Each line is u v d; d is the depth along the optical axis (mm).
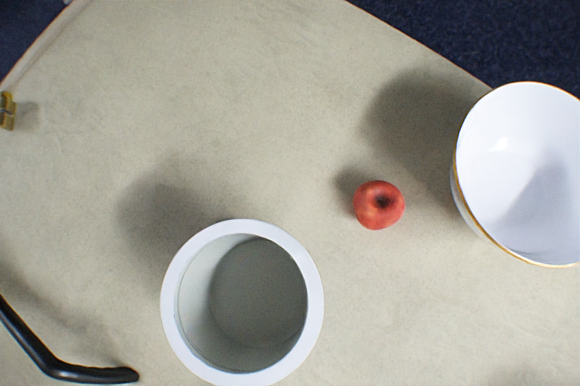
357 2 1541
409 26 1493
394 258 480
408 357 449
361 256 483
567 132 420
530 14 1469
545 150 455
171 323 327
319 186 510
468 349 445
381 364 450
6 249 527
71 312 497
